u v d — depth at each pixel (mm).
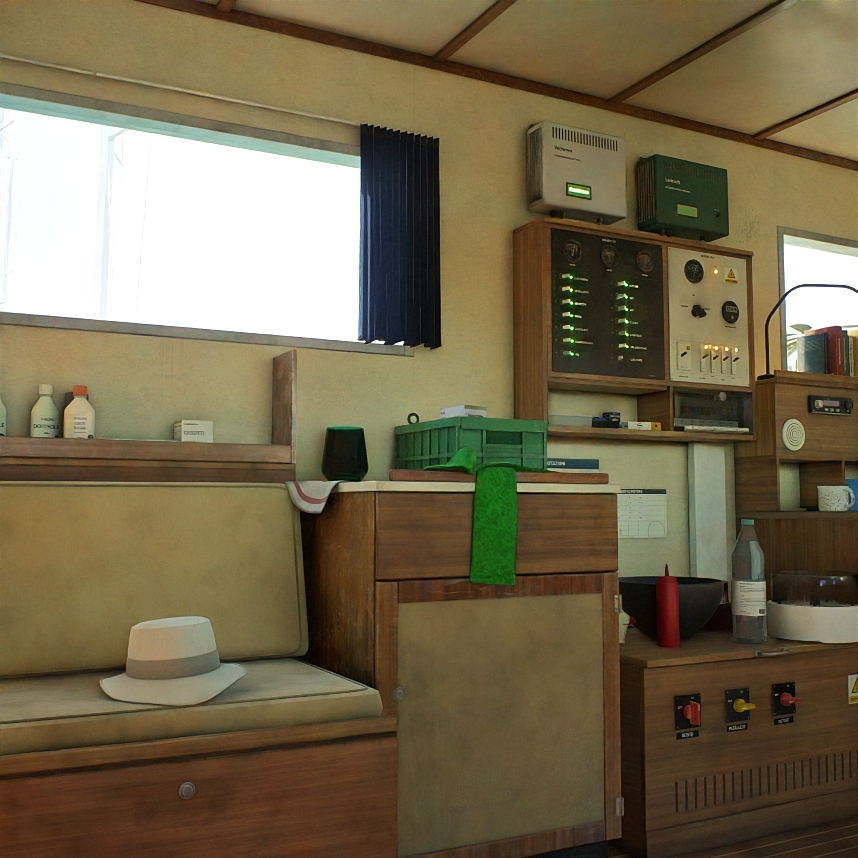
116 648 1967
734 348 2992
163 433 2326
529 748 2083
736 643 2523
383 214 2601
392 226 2601
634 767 2268
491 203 2806
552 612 2134
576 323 2725
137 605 2011
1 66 2212
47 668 1901
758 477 3077
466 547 2040
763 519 3052
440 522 2016
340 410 2543
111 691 1712
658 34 2610
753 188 3305
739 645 2486
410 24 2560
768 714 2426
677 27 2570
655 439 2984
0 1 2220
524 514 2112
